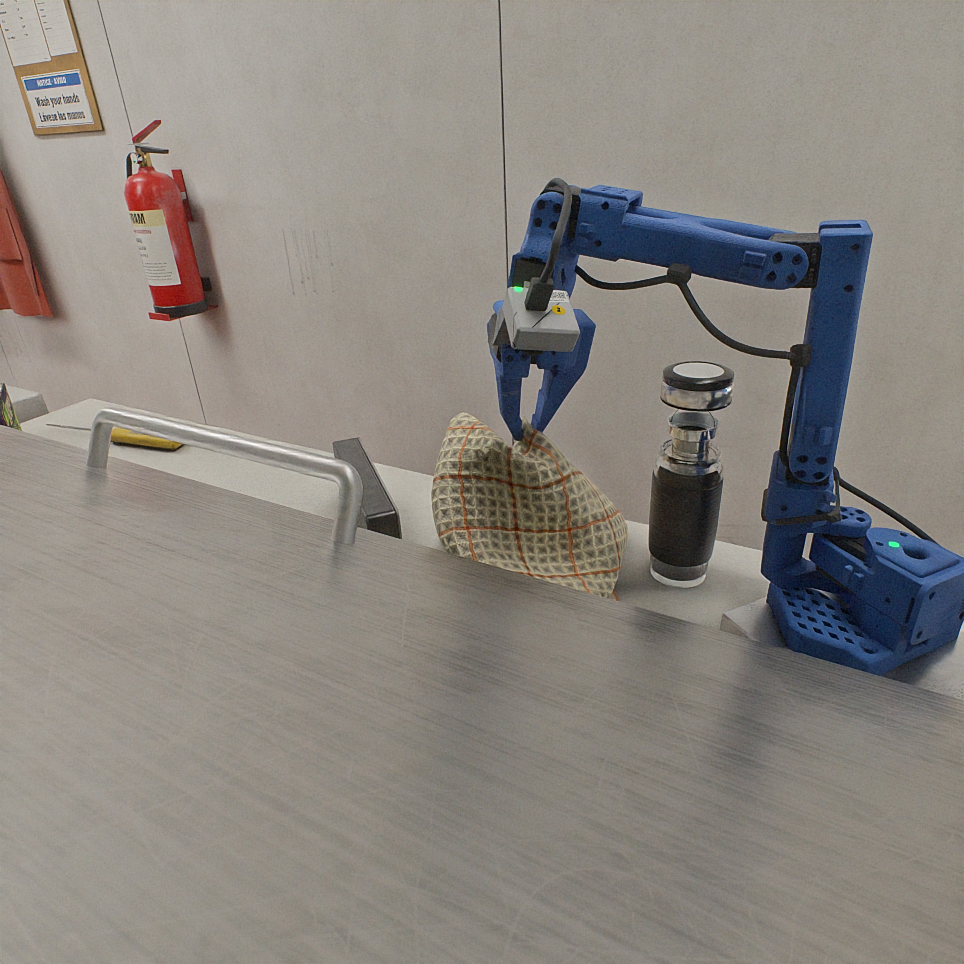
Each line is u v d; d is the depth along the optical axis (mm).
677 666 274
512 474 477
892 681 310
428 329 1748
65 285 2467
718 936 120
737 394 1424
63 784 129
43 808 121
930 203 1130
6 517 318
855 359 1285
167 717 161
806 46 1123
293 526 420
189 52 1751
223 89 1747
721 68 1195
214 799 133
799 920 128
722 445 1488
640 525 606
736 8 1148
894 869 152
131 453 803
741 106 1204
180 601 245
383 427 1976
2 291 2591
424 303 1720
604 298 1479
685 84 1232
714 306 1372
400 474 719
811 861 149
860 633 422
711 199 1291
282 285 1936
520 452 499
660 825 153
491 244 1558
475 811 145
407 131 1543
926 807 186
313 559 344
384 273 1742
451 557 412
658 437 1556
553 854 135
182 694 174
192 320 2197
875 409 1305
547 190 406
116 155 2047
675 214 409
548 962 107
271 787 140
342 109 1601
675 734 205
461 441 499
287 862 119
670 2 1191
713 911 126
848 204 1187
